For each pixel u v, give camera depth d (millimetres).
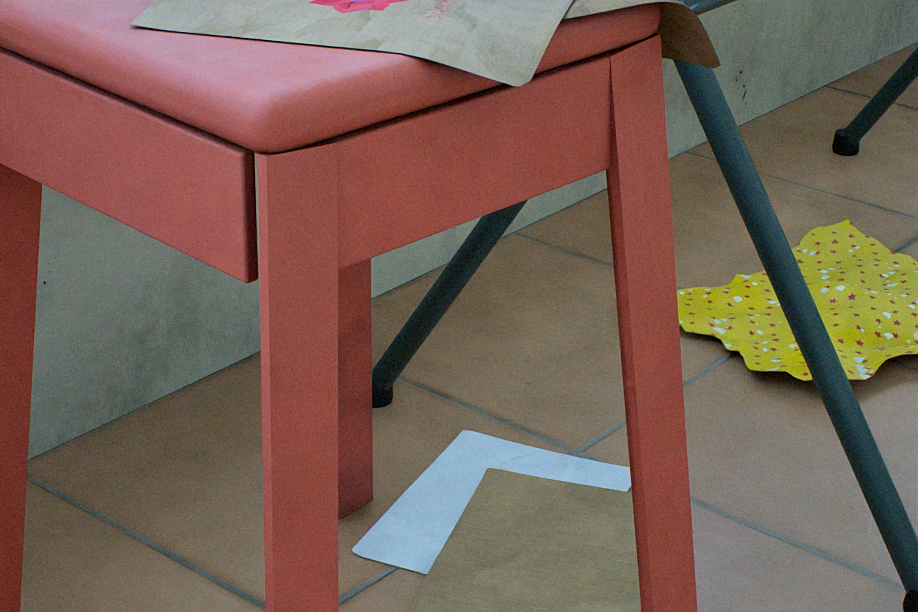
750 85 2047
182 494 1324
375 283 1626
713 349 1549
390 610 1198
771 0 2028
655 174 970
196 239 833
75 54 855
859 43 2226
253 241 810
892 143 2011
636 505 1094
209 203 817
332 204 810
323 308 821
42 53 876
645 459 1025
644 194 968
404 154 836
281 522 833
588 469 1363
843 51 2199
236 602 1203
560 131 912
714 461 1380
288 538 839
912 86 2190
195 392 1464
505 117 879
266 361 807
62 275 1337
